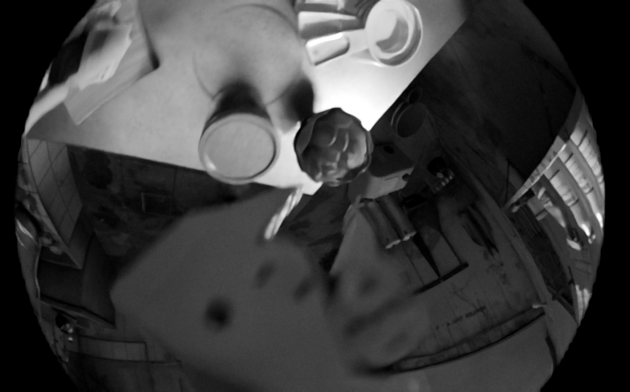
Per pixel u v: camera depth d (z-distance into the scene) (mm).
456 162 1688
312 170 221
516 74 192
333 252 3370
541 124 213
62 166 446
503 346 1206
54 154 342
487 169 970
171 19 103
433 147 1763
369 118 321
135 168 849
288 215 1867
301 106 263
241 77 197
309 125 204
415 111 1071
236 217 58
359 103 288
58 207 446
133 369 990
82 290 663
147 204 1091
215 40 147
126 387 750
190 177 1095
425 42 206
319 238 2607
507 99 298
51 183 355
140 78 137
